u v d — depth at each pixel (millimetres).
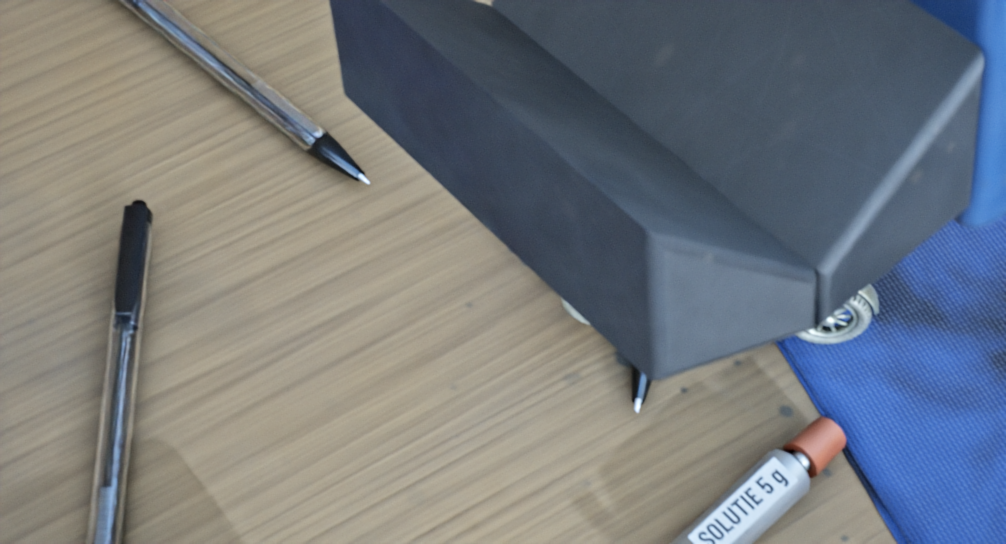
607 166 316
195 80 624
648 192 315
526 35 371
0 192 596
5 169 601
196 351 564
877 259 330
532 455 546
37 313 571
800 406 558
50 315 570
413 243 588
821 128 331
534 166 317
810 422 555
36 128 611
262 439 548
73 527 530
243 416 552
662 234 298
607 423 553
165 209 594
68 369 560
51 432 547
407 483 540
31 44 631
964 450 548
